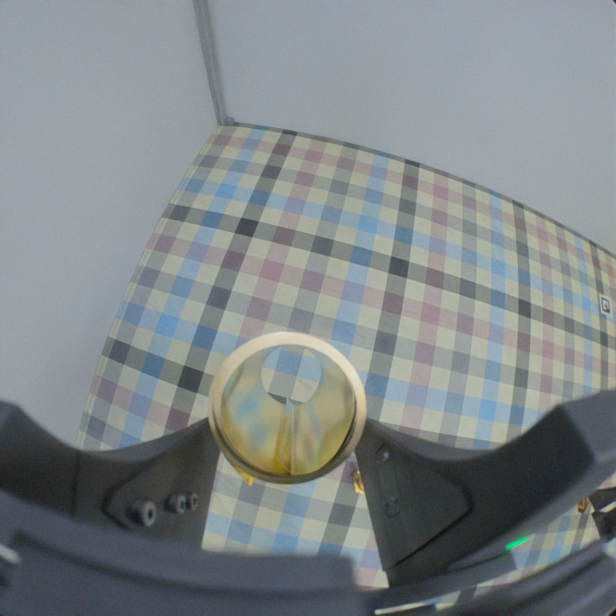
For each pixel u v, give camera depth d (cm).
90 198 37.5
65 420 41.1
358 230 60.0
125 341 51.1
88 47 24.1
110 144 37.3
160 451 7.1
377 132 62.6
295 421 20.0
